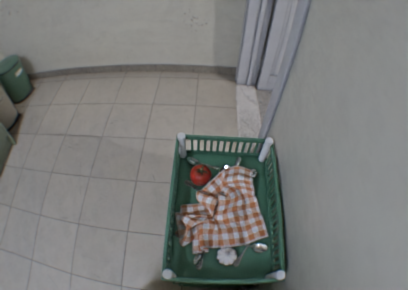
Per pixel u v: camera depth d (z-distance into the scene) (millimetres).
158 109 1807
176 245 657
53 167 1488
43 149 1562
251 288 971
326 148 450
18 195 1332
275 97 793
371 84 292
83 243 1223
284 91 734
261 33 1564
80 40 1737
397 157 235
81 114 1760
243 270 623
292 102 660
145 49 1870
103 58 1927
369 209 288
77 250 1193
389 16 220
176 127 1718
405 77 211
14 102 1807
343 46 364
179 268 620
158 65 2005
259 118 1797
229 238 644
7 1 1296
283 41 1562
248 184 693
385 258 224
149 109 1804
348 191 355
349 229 335
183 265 626
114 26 1660
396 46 218
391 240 221
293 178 629
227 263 610
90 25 1624
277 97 771
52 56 1839
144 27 1689
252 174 718
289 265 579
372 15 256
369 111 303
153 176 1497
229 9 1556
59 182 1426
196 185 766
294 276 531
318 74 485
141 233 1293
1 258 1062
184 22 1661
